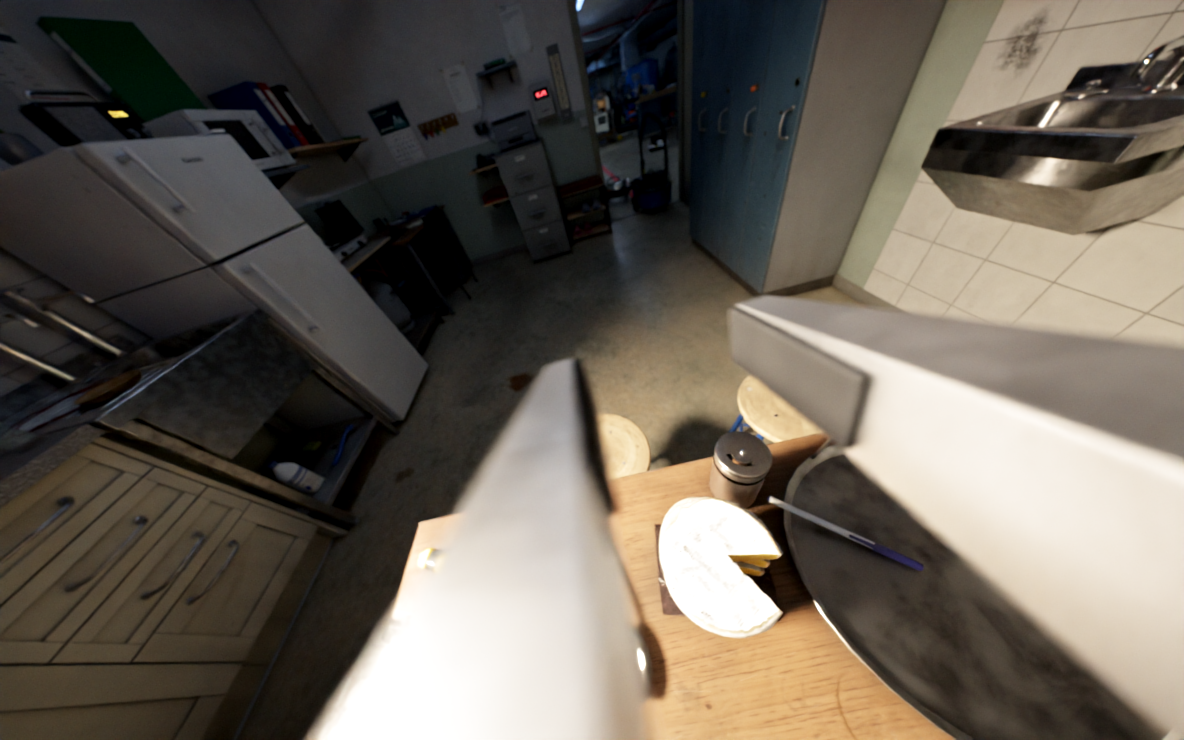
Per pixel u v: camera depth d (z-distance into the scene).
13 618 0.628
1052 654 0.252
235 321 1.121
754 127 1.455
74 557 0.710
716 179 1.932
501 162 2.580
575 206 3.411
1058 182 0.672
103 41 1.222
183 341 1.204
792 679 0.278
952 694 0.250
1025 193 0.748
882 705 0.256
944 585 0.296
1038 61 0.859
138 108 1.303
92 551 0.739
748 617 0.220
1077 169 0.643
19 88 1.112
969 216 1.092
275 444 1.635
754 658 0.293
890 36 1.057
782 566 0.339
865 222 1.488
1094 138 0.613
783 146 1.303
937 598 0.291
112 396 0.844
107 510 0.770
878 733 0.247
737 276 2.032
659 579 0.337
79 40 1.175
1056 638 0.257
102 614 0.727
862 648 0.279
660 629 0.326
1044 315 0.971
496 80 2.631
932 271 1.251
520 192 2.753
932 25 1.050
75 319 1.104
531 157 2.579
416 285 2.469
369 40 2.391
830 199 1.429
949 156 0.846
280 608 1.111
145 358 1.186
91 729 0.683
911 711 0.250
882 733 0.246
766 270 1.663
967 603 0.284
